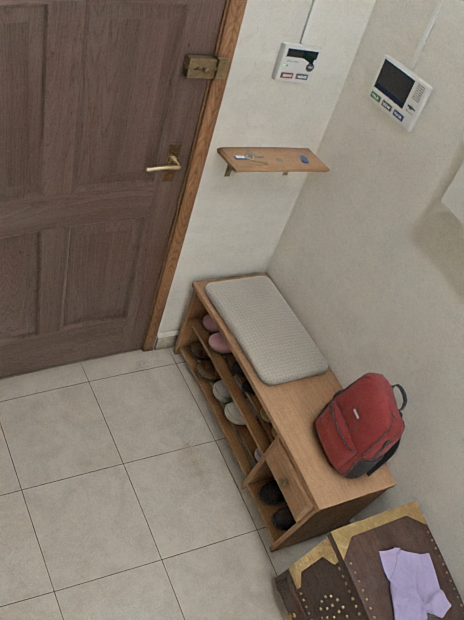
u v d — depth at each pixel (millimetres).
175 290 2177
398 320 1560
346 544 1586
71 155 1471
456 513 1532
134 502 2197
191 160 1573
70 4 1028
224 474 2259
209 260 2054
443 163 1149
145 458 2277
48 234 1743
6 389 2393
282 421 1845
